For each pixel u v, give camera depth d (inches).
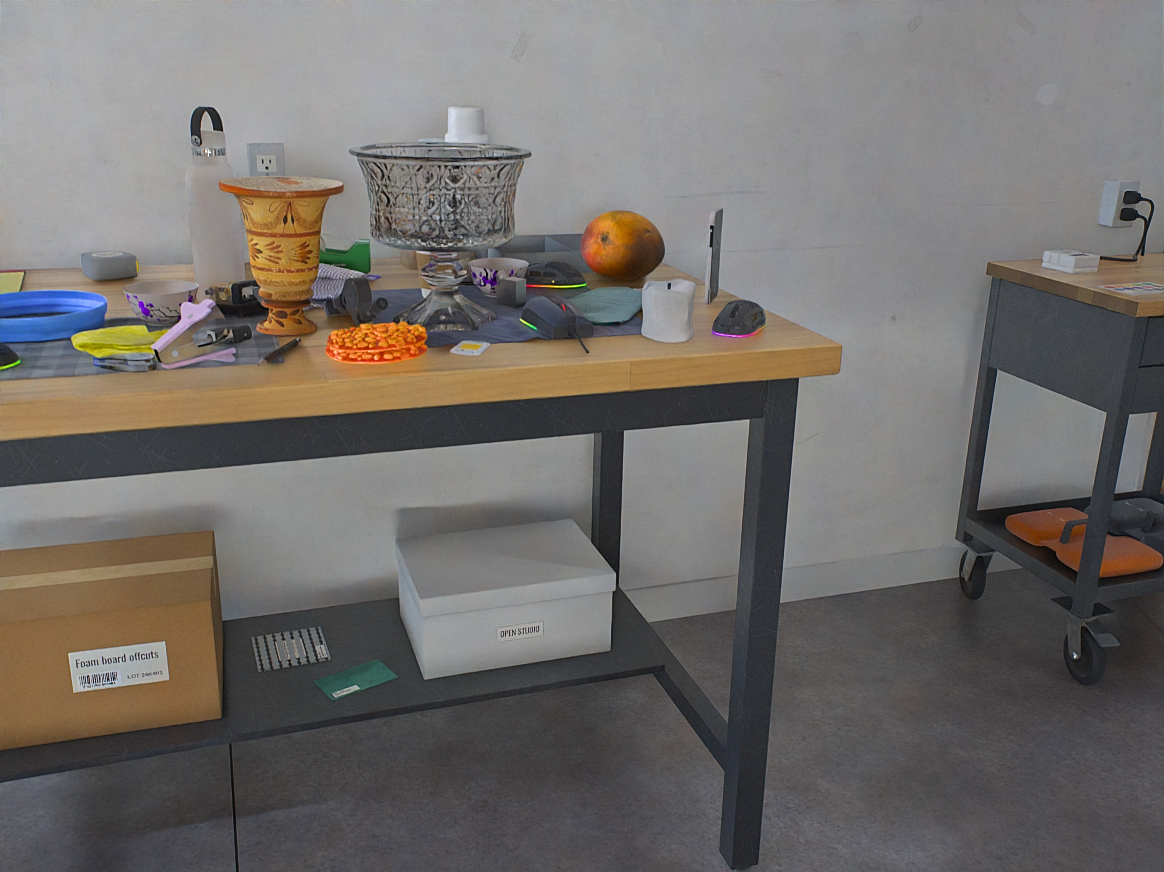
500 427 56.93
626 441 96.91
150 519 85.86
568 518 97.46
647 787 80.03
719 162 91.56
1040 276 92.64
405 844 73.91
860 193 96.61
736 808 69.92
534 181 87.13
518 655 79.09
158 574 72.83
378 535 92.26
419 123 83.01
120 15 74.78
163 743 69.90
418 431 55.58
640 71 87.10
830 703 90.87
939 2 93.37
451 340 58.22
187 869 71.45
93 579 71.99
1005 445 110.52
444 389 53.45
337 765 81.83
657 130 89.03
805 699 91.34
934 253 100.92
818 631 102.13
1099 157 103.32
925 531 110.73
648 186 90.25
